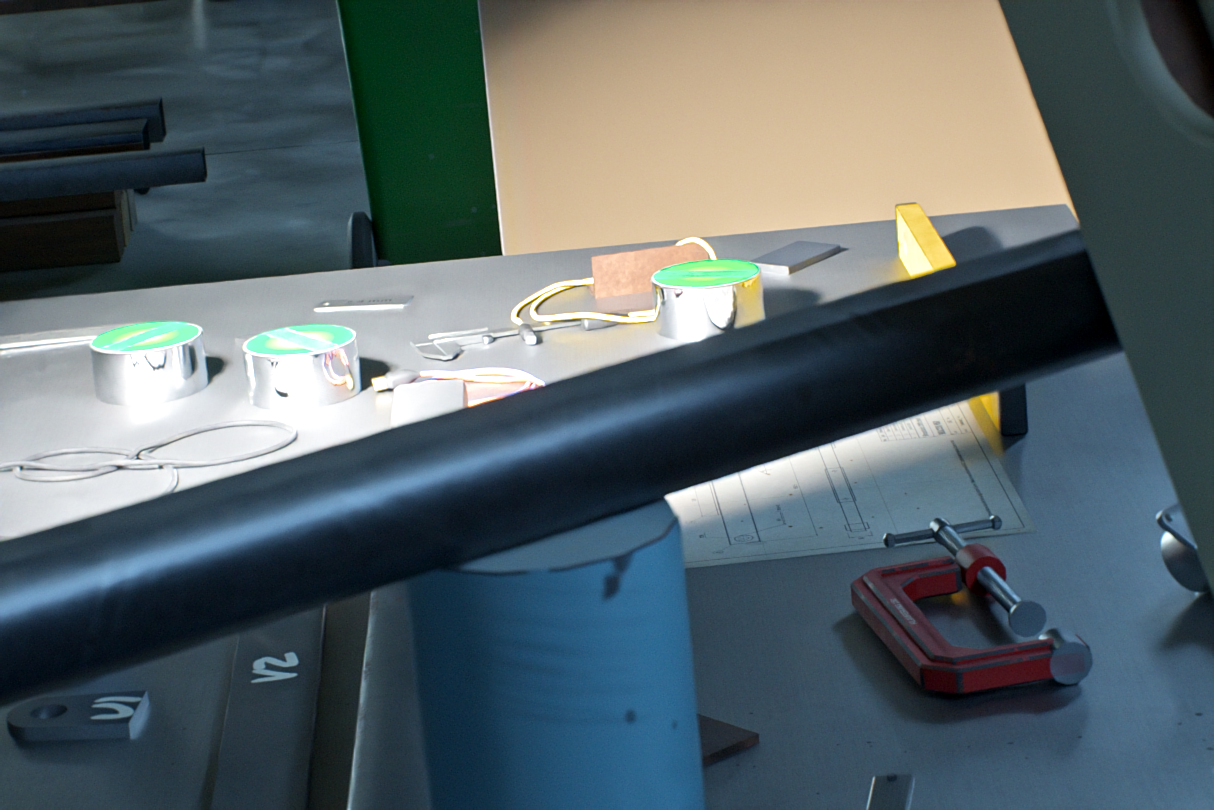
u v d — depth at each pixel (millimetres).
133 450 3022
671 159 4575
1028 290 656
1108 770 2212
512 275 3504
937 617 2494
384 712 2249
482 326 3334
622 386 609
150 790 2322
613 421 604
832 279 3381
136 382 3177
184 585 559
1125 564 2562
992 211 3574
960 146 4536
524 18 4540
